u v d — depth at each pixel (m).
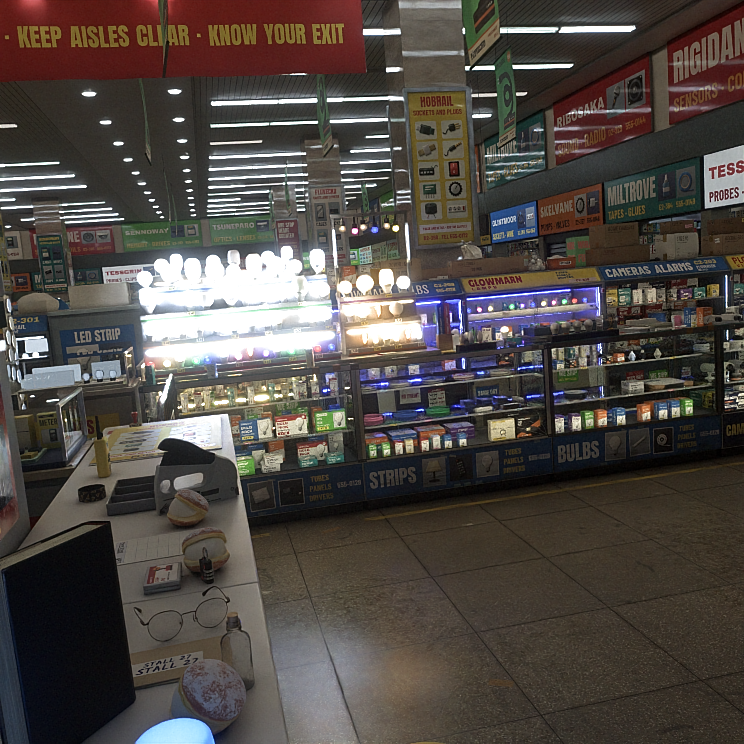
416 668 2.765
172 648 1.086
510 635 2.954
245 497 4.485
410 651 2.893
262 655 1.054
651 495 4.520
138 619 1.204
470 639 2.948
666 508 4.269
